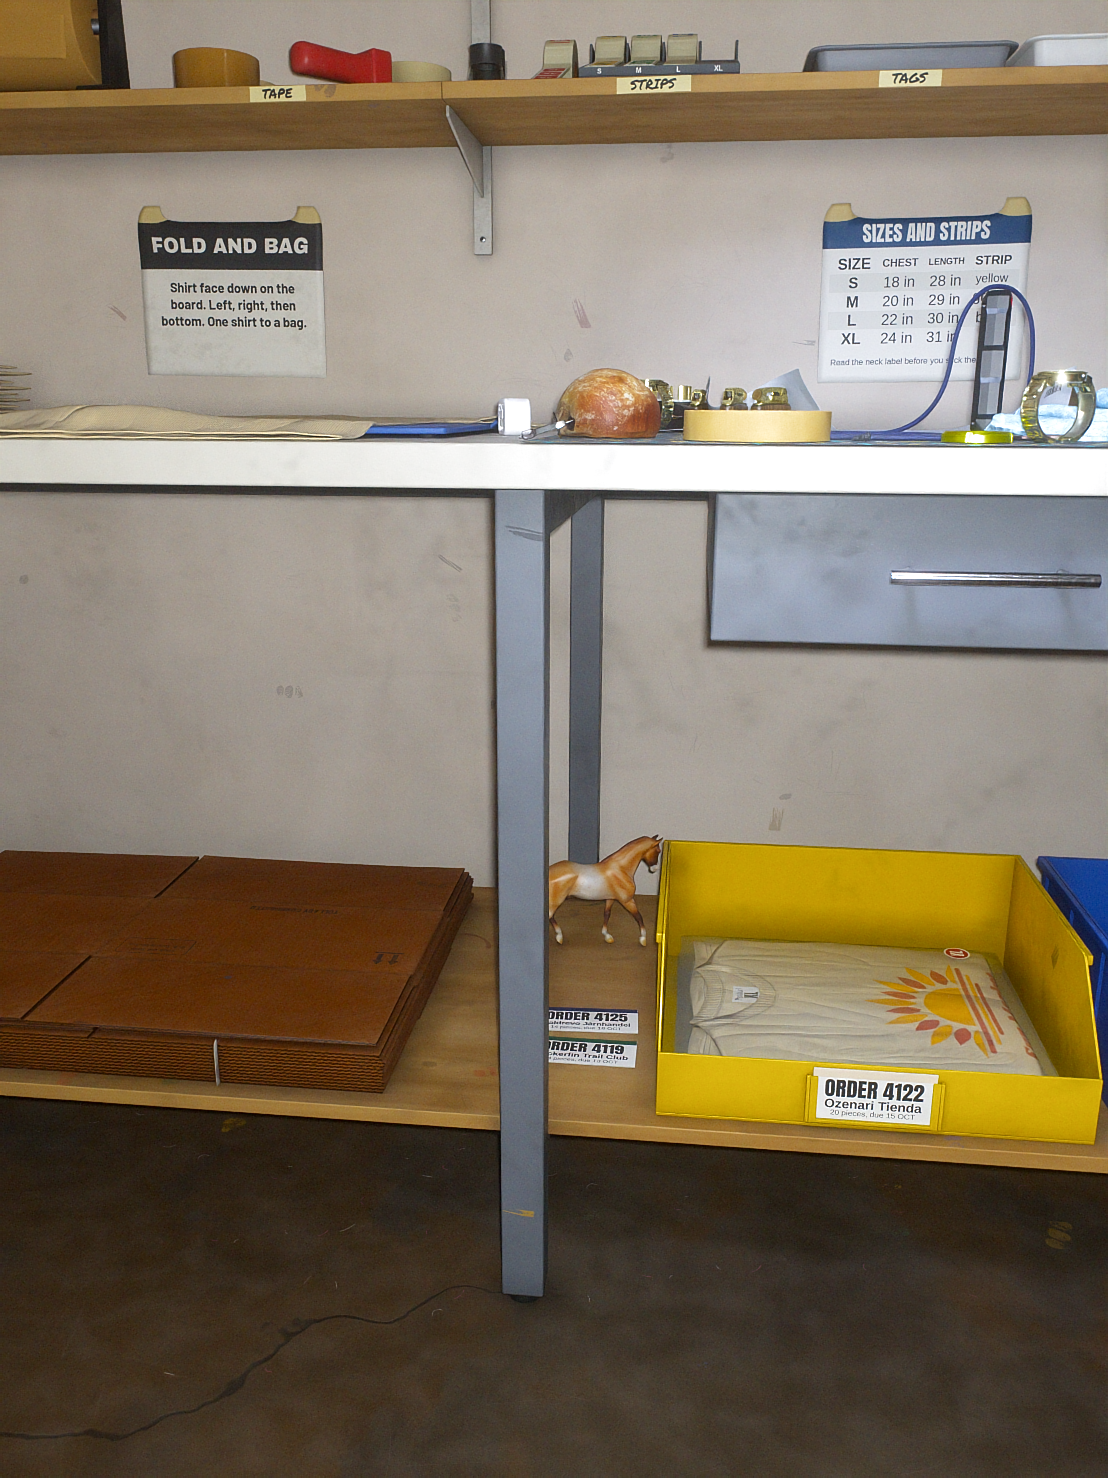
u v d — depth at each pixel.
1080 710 1.799
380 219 1.728
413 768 1.945
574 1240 1.385
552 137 1.618
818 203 1.658
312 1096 1.311
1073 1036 1.298
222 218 1.753
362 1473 1.081
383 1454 1.101
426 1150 1.551
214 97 1.445
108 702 1.975
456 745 1.926
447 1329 1.250
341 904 1.670
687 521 1.792
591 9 1.626
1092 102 1.420
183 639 1.931
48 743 2.007
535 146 1.680
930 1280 1.324
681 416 1.406
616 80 1.390
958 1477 1.080
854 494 1.025
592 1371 1.197
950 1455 1.102
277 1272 1.331
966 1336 1.244
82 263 1.793
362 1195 1.462
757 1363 1.208
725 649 1.836
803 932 1.612
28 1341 1.232
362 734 1.940
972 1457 1.100
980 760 1.837
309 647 1.911
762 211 1.668
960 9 1.577
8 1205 1.441
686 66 1.385
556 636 1.861
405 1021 1.395
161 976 1.457
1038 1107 1.227
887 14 1.588
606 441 1.024
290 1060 1.318
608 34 1.632
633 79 1.388
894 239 1.658
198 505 1.870
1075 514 1.008
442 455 1.015
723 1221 1.418
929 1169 1.517
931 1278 1.327
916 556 1.032
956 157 1.624
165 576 1.907
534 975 1.178
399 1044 1.384
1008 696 1.806
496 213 1.708
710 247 1.688
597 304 1.725
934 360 1.692
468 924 1.749
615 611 1.840
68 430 1.101
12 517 1.910
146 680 1.957
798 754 1.866
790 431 1.010
